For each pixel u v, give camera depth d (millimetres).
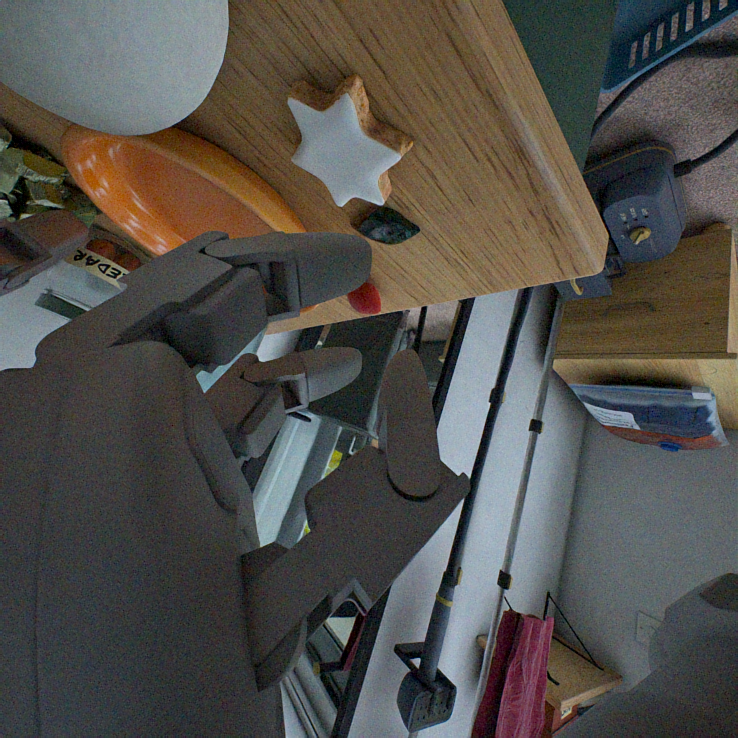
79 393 53
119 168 185
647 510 1151
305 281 103
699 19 543
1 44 65
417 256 177
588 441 1380
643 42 617
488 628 939
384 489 75
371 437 654
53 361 57
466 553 875
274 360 140
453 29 83
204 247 94
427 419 89
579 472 1355
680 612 81
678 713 55
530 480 1102
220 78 120
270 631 56
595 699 942
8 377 54
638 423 975
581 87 157
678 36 563
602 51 177
